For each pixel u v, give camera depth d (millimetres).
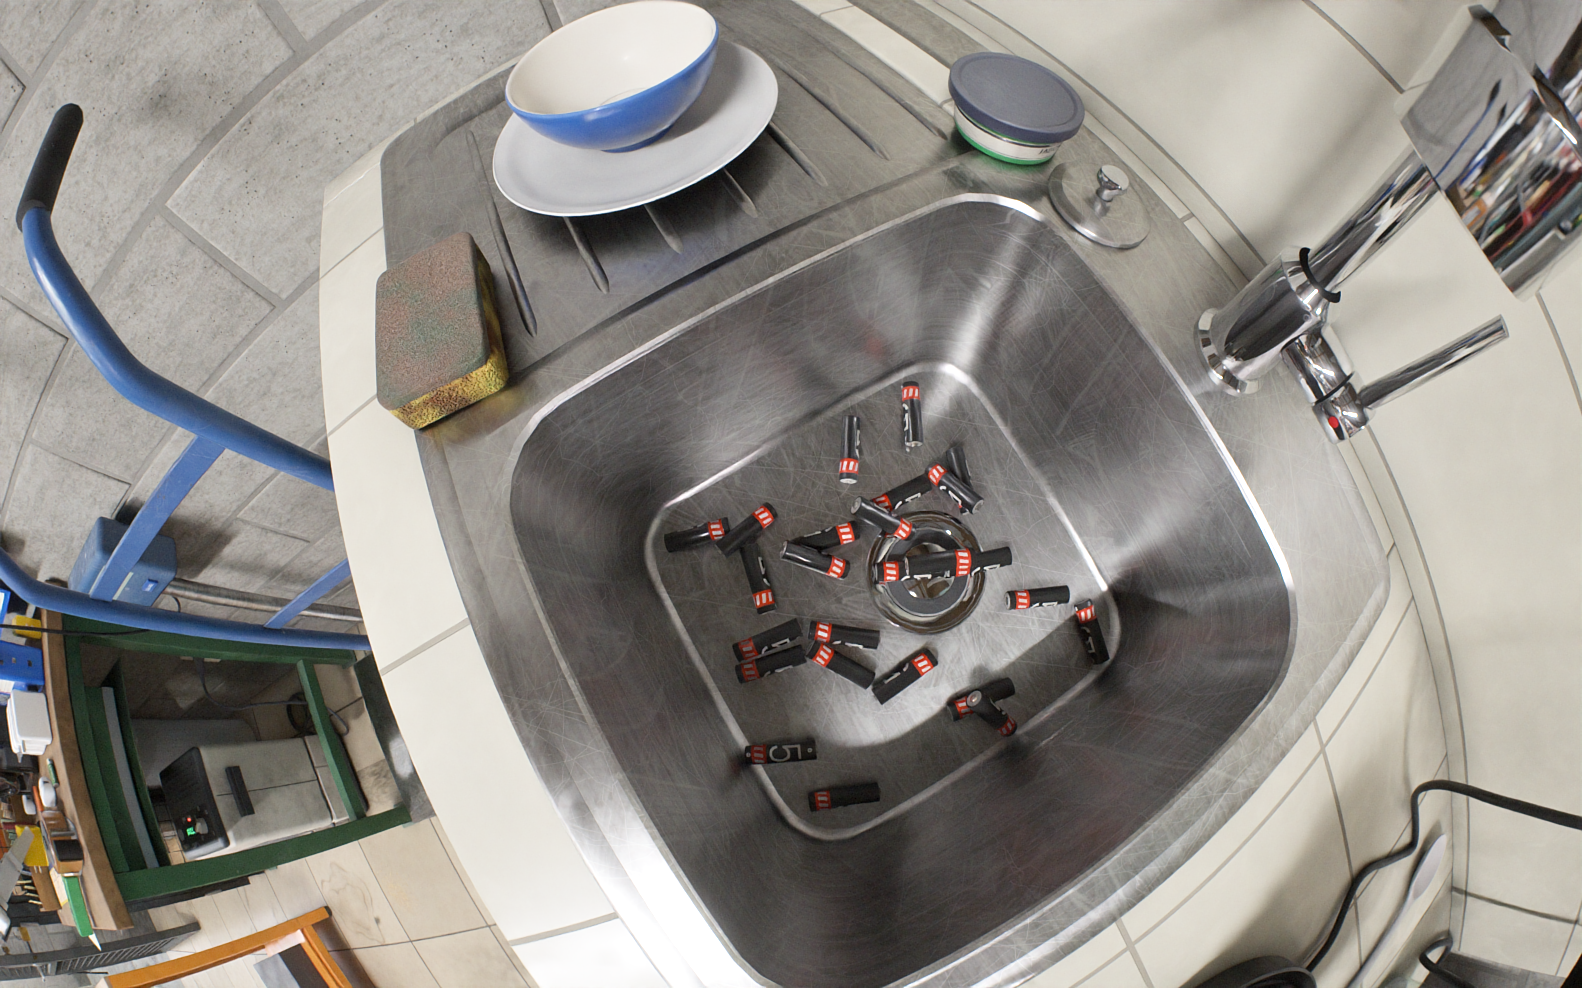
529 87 260
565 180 285
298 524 693
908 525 373
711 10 353
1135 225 245
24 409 168
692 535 384
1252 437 213
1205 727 198
